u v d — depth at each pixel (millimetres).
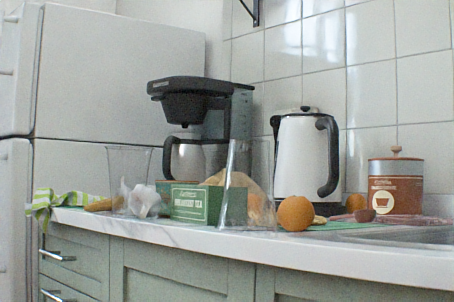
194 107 1483
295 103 1520
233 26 1758
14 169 1421
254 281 733
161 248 917
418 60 1213
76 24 1544
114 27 1616
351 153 1354
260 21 1657
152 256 938
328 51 1435
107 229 1005
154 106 1685
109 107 1597
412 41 1228
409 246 567
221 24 1819
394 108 1260
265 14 1641
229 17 1778
